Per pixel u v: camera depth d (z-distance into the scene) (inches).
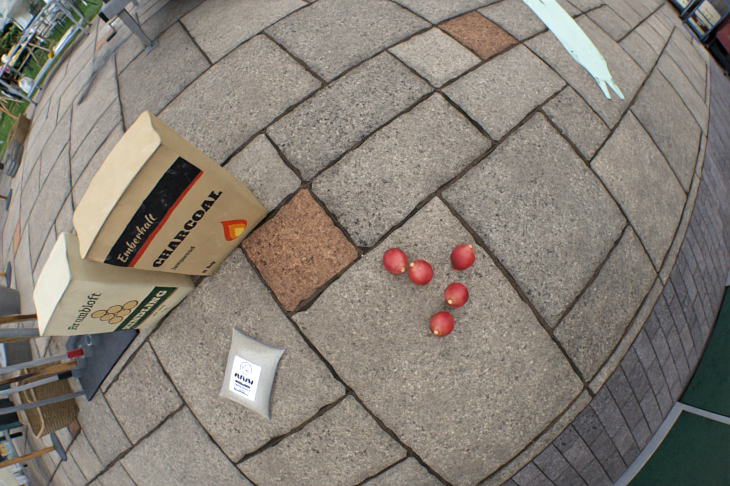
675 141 33.48
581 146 33.30
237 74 37.45
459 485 26.06
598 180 32.35
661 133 33.78
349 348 29.95
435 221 32.05
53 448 21.80
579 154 33.28
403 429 28.01
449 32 37.50
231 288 31.48
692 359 25.85
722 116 35.47
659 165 32.59
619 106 34.74
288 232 32.42
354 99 35.31
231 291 31.41
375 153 33.74
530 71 35.81
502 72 35.73
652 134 33.72
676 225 30.58
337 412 28.65
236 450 27.62
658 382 26.17
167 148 14.58
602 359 28.03
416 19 38.26
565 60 36.47
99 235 13.28
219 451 27.56
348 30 38.11
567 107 34.52
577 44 37.05
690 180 31.91
